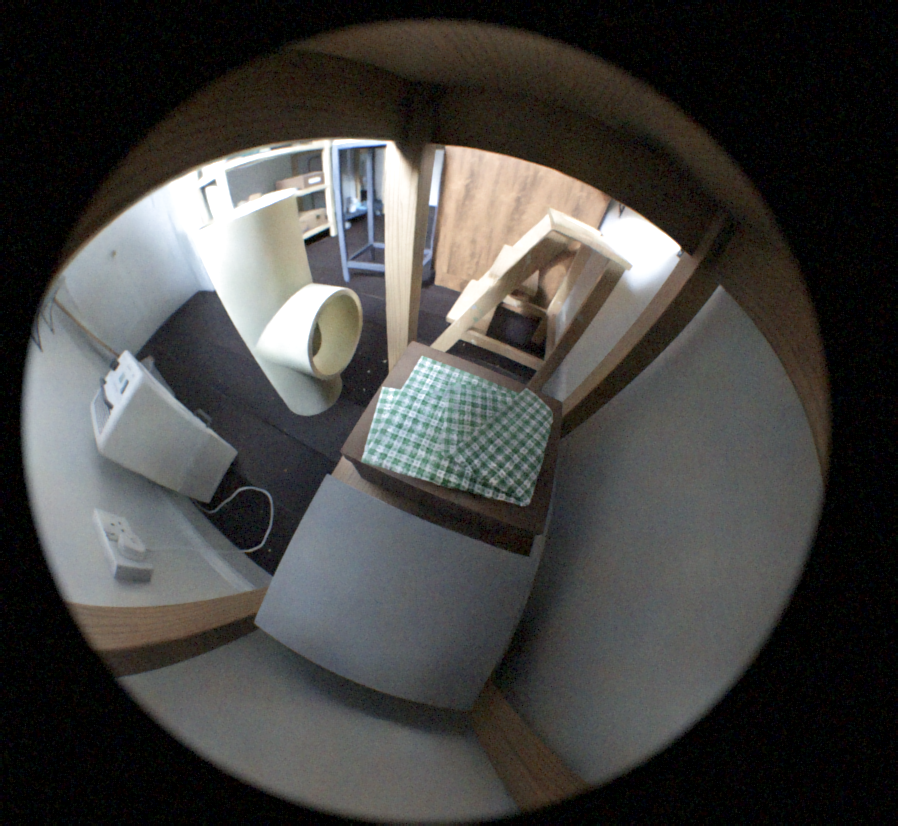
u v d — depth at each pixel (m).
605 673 0.126
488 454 0.351
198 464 0.488
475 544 0.296
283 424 0.742
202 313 1.035
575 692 0.137
